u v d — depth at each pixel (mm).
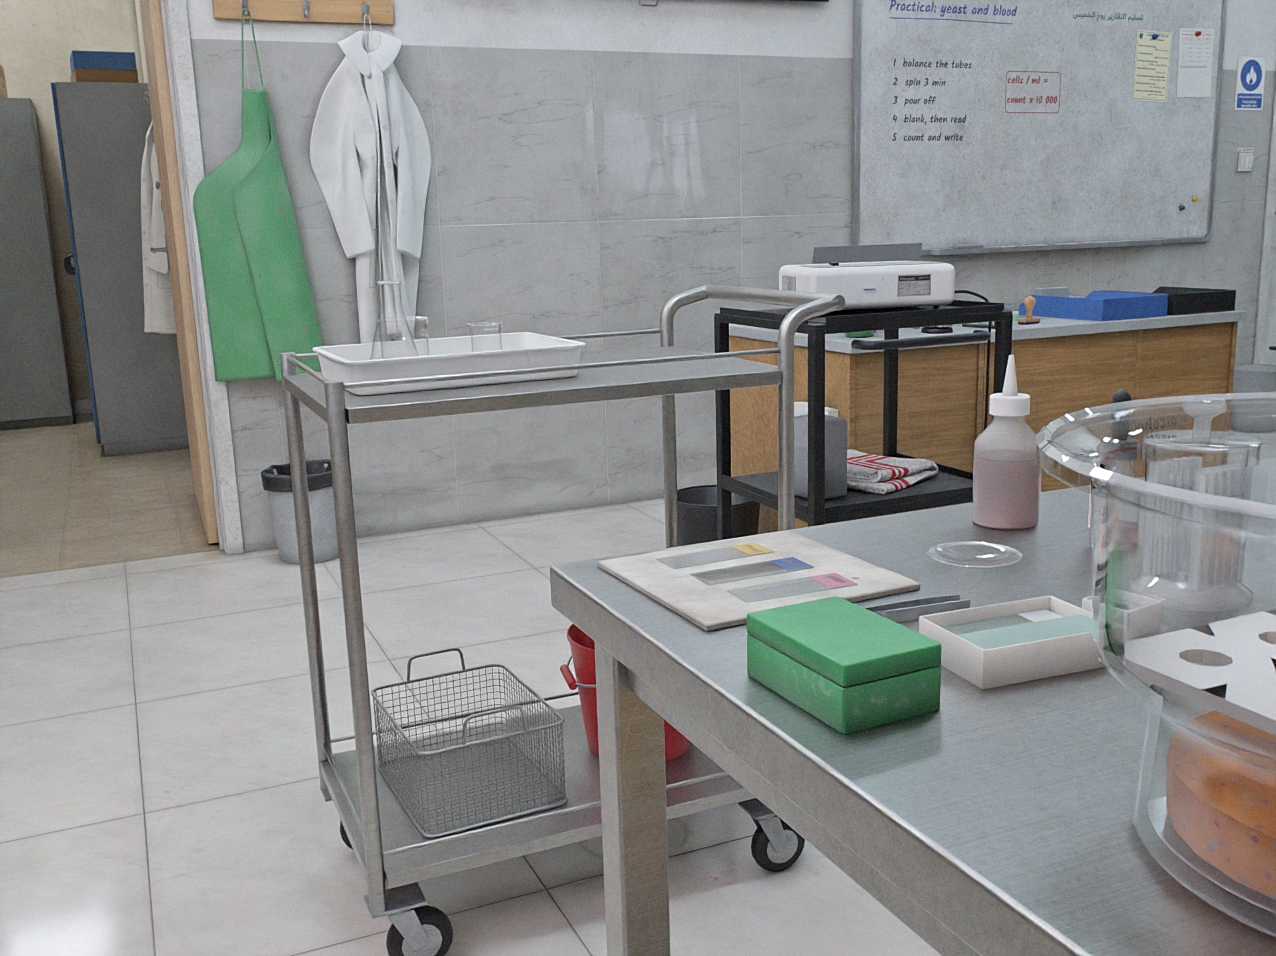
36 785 2409
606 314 4503
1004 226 5158
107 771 2462
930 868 439
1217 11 5422
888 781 486
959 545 826
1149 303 3432
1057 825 447
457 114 4142
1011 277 5245
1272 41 5614
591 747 2050
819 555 796
